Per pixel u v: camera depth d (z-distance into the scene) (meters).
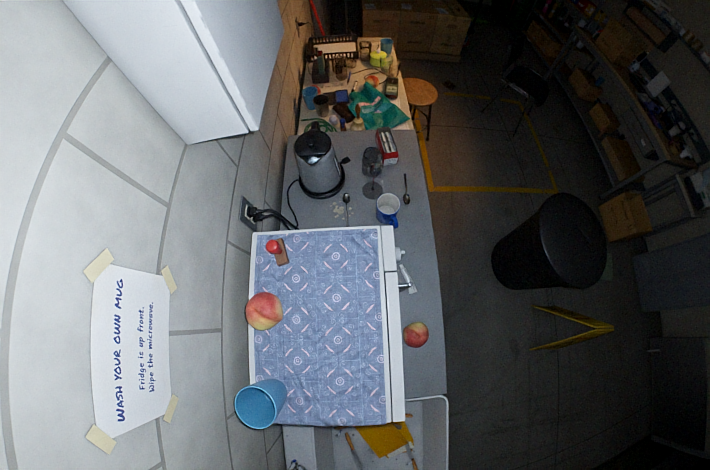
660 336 1.439
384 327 0.517
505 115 2.154
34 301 0.113
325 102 1.161
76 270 0.164
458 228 1.808
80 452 0.114
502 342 1.561
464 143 2.035
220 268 0.490
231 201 0.550
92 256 0.187
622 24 1.125
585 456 1.209
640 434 1.172
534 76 1.724
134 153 0.247
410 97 1.559
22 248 0.104
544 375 1.466
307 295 0.538
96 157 0.186
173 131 0.325
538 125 2.131
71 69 0.125
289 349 0.505
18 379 0.081
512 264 1.421
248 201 0.641
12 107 0.077
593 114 1.880
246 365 0.557
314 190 0.859
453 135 2.061
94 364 0.168
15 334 0.089
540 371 1.478
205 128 0.338
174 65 0.216
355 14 2.782
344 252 0.564
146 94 0.242
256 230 0.694
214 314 0.449
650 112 1.147
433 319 0.775
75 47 0.120
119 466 0.152
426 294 0.799
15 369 0.081
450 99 2.201
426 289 0.803
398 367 0.494
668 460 0.988
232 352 0.500
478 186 1.909
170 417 0.264
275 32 0.401
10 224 0.092
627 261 1.687
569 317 1.218
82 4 0.098
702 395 0.752
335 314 0.526
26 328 0.100
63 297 0.145
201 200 0.424
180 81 0.241
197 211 0.411
